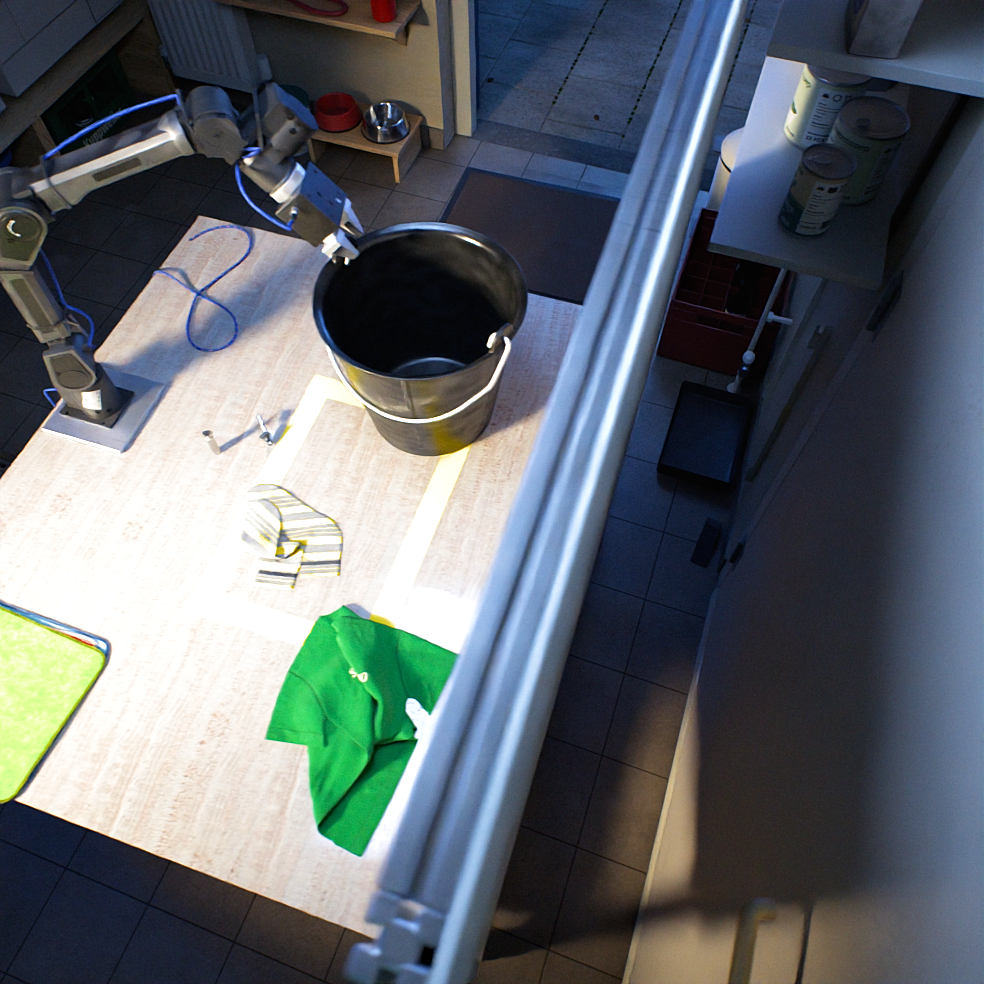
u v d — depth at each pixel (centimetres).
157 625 116.5
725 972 92.3
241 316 147.7
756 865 92.9
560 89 307.2
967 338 76.5
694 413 227.3
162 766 106.2
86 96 275.2
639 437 223.3
